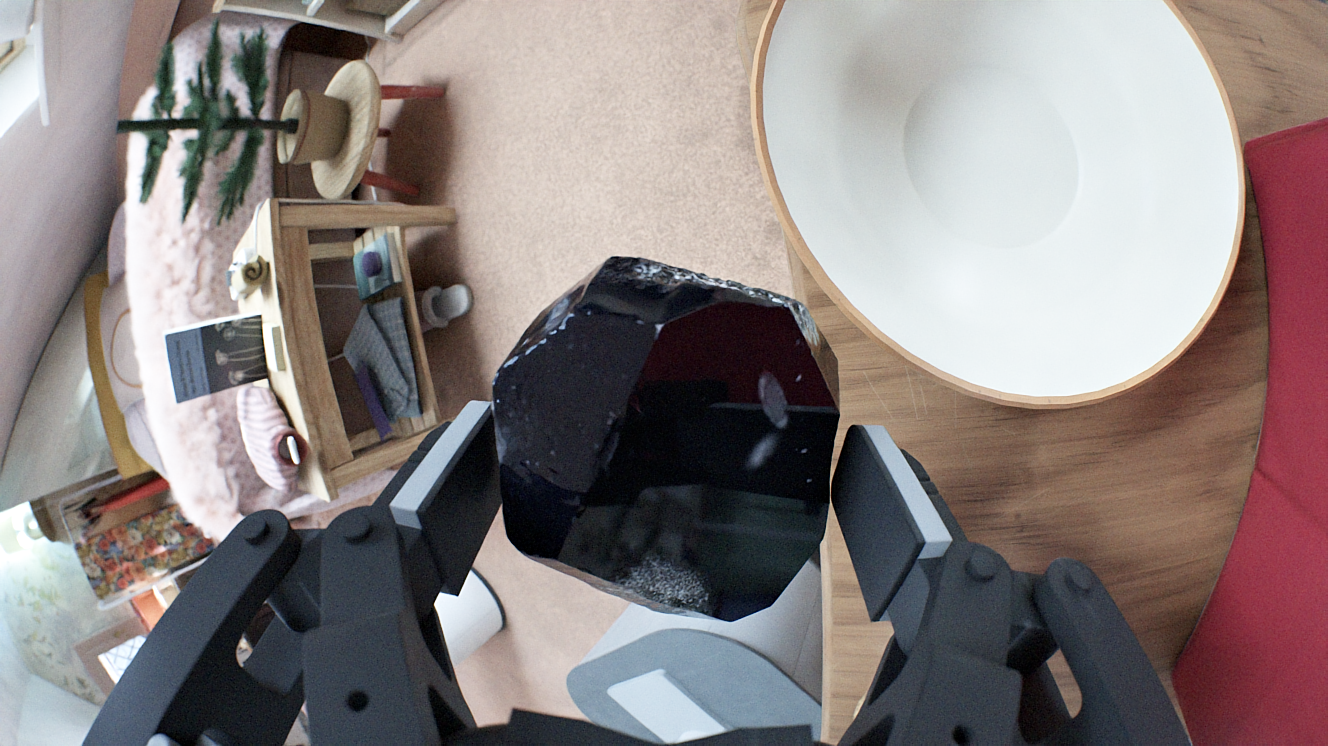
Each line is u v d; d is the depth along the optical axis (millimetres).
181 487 593
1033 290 108
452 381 1054
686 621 538
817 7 94
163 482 1403
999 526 140
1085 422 118
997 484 138
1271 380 63
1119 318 84
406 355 878
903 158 124
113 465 1169
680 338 70
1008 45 92
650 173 710
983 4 87
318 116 641
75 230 725
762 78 98
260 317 614
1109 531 117
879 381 152
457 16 808
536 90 764
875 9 99
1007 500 137
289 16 593
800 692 459
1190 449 94
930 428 147
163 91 310
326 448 644
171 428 570
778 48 97
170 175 522
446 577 67
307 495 853
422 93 822
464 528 74
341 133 714
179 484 587
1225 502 84
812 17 96
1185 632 94
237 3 455
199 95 456
